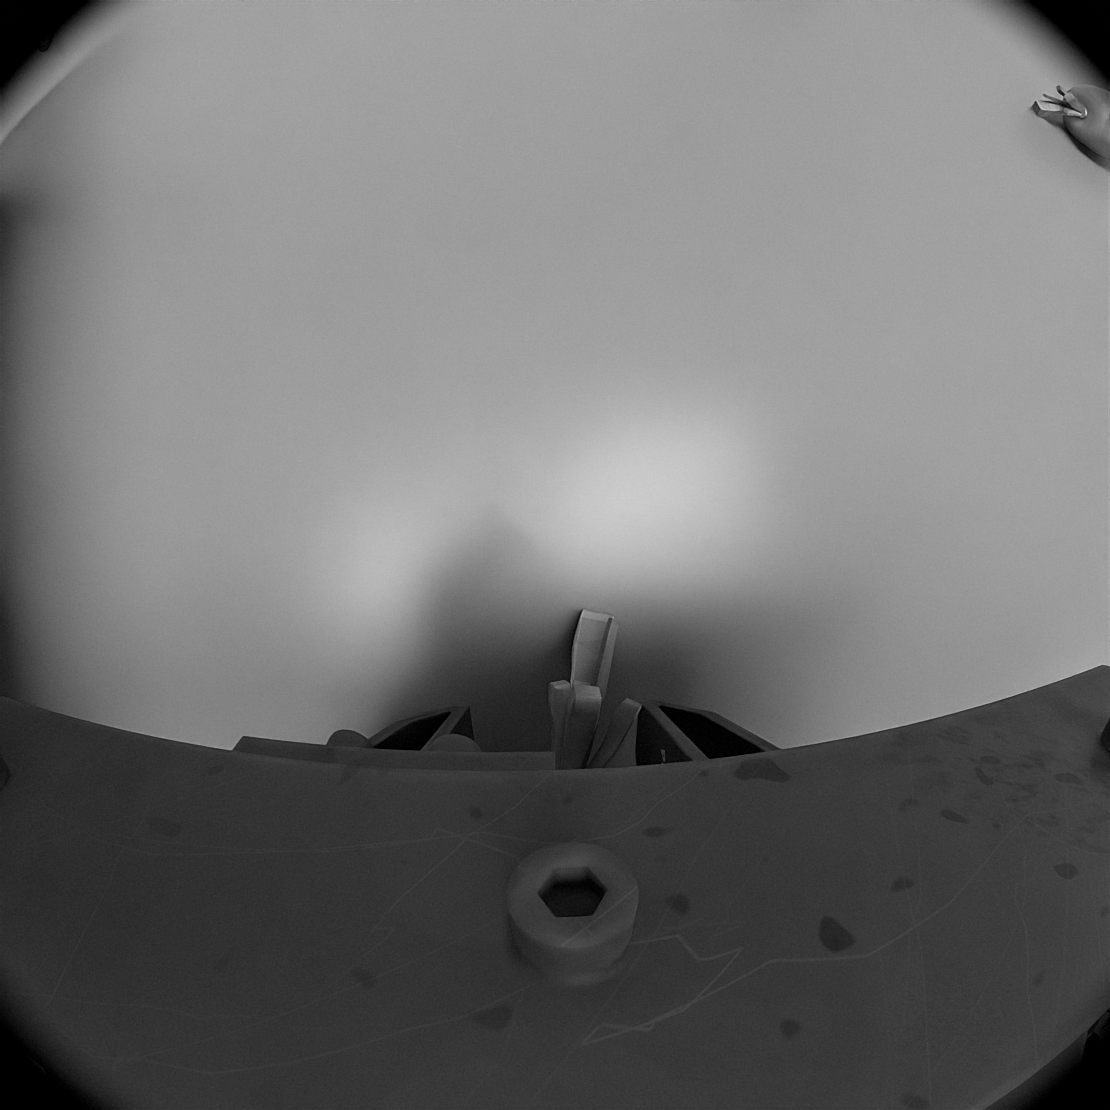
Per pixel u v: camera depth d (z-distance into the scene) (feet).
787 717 0.331
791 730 0.331
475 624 0.323
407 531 0.319
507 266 0.309
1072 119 0.259
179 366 0.308
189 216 0.298
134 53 0.267
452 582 0.321
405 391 0.313
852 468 0.321
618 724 0.260
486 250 0.308
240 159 0.295
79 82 0.264
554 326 0.312
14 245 0.286
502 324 0.312
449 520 0.319
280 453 0.314
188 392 0.309
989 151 0.300
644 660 0.326
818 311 0.313
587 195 0.306
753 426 0.318
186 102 0.285
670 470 0.319
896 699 0.332
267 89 0.289
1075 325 0.314
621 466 0.318
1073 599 0.332
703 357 0.315
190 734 0.326
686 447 0.318
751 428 0.318
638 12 0.290
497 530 0.320
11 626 0.317
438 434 0.315
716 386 0.316
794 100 0.299
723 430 0.318
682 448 0.318
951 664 0.332
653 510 0.320
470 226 0.306
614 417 0.316
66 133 0.274
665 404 0.316
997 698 0.335
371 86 0.293
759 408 0.317
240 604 0.320
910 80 0.294
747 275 0.311
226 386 0.310
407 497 0.318
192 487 0.314
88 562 0.315
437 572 0.321
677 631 0.325
